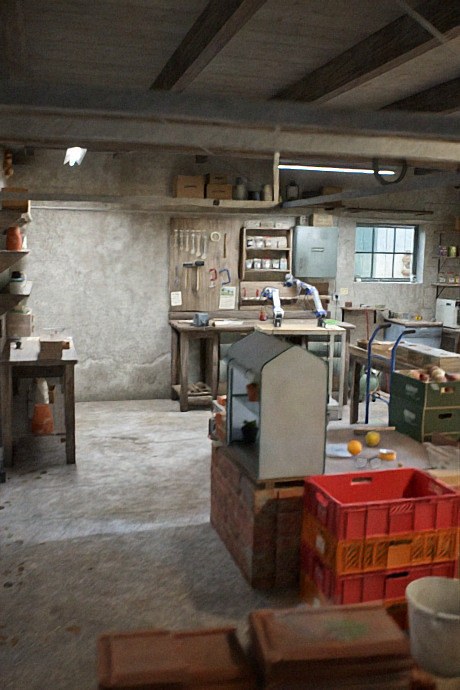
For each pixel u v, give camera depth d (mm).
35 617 3078
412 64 3884
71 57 3891
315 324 7302
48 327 7131
